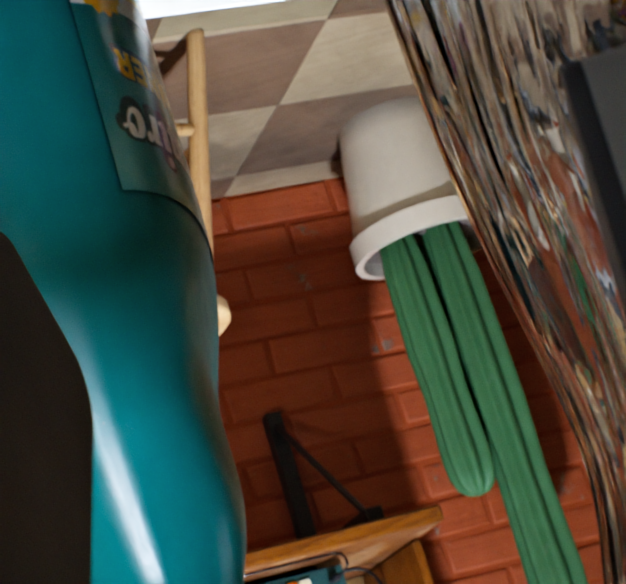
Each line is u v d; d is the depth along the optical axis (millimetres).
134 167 373
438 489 3373
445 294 3206
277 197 3503
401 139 3223
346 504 3308
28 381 137
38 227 365
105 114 374
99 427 371
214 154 3251
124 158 372
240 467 3279
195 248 391
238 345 3367
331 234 3506
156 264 373
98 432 371
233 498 389
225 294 3394
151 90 395
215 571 382
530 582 3087
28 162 367
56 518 134
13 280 140
